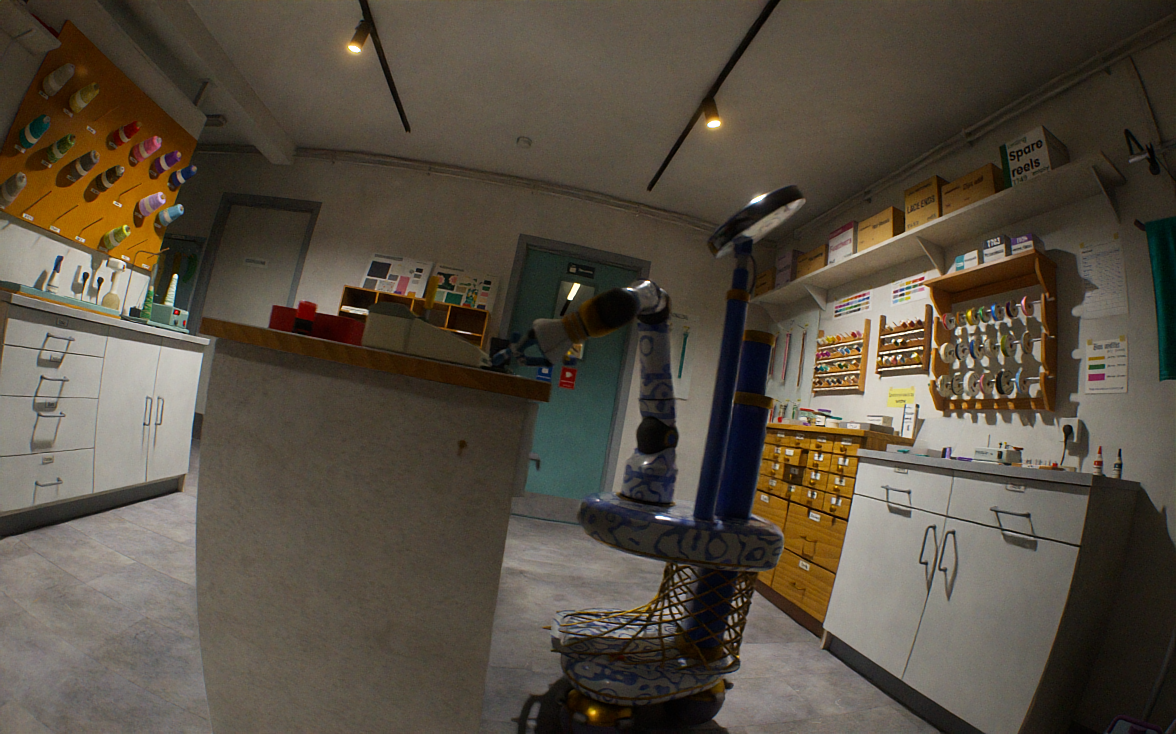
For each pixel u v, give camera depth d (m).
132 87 1.394
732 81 2.125
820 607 1.963
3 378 0.764
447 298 3.448
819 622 1.992
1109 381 1.100
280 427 0.701
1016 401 1.525
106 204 1.510
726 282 3.919
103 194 1.467
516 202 3.659
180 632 0.947
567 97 2.519
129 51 1.271
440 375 0.723
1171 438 0.815
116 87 1.282
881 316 2.490
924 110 1.877
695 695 1.158
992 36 1.246
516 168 3.523
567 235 3.715
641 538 1.071
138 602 0.962
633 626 1.342
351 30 1.956
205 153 3.188
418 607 0.726
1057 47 1.099
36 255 1.123
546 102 2.595
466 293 3.494
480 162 3.485
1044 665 0.806
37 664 0.461
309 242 3.353
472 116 2.827
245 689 0.651
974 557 1.190
